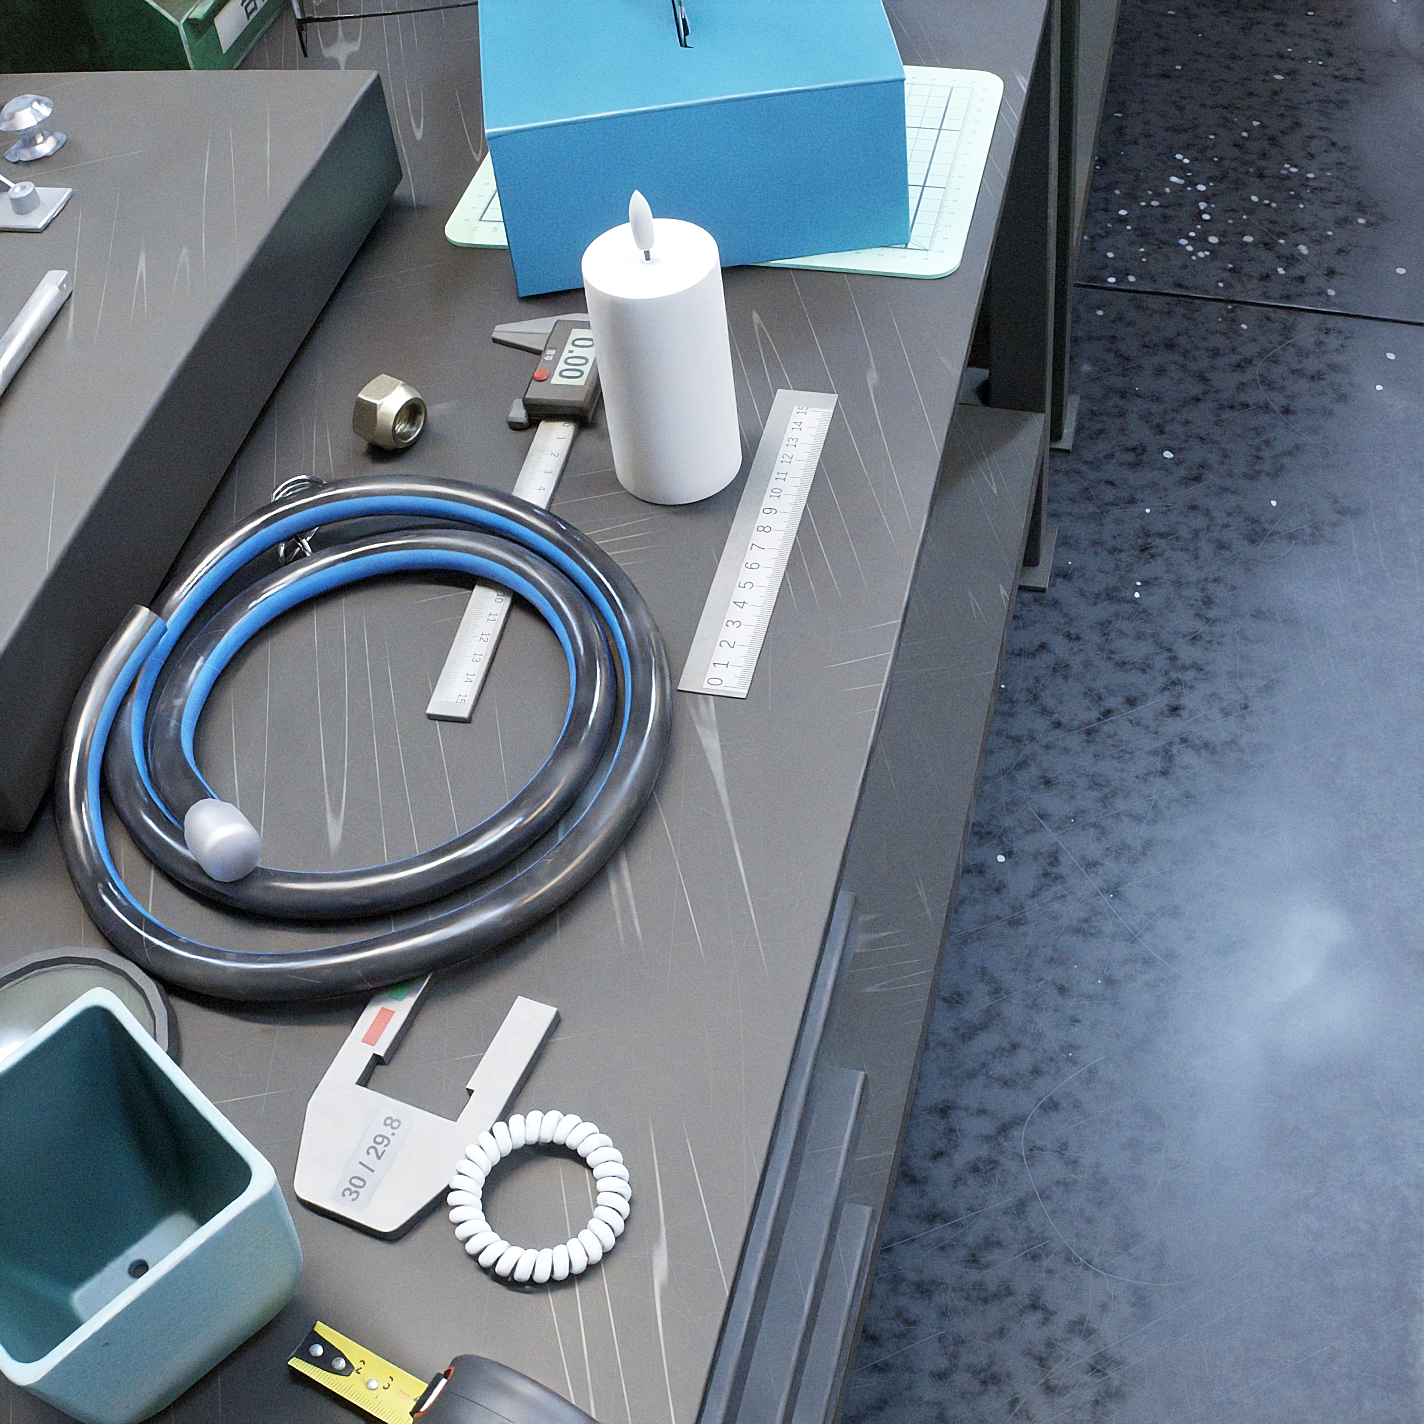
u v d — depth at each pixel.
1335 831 1.591
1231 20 2.448
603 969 0.619
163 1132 0.558
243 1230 0.479
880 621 0.705
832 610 0.711
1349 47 2.389
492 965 0.623
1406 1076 1.435
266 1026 0.615
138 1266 0.561
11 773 0.646
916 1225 1.400
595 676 0.679
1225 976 1.511
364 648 0.720
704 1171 0.569
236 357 0.767
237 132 0.833
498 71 0.801
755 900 0.631
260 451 0.800
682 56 0.795
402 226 0.898
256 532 0.735
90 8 0.952
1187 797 1.629
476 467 0.780
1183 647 1.739
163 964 0.617
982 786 1.658
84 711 0.672
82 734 0.669
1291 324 2.022
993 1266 1.372
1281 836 1.594
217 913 0.646
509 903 0.615
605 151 0.790
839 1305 0.861
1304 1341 1.306
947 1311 1.353
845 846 0.642
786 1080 0.587
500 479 0.774
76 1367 0.457
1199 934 1.540
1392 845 1.576
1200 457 1.898
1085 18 2.097
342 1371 0.527
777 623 0.709
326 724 0.697
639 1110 0.584
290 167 0.808
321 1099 0.589
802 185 0.815
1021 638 1.763
